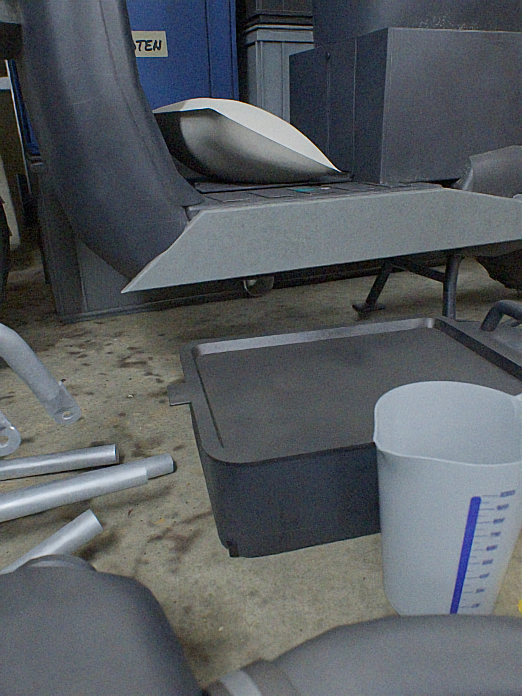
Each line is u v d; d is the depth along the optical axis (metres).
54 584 0.250
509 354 0.598
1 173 1.788
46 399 0.482
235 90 1.036
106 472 0.484
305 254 0.663
